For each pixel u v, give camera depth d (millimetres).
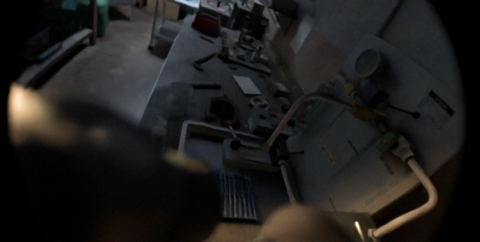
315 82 937
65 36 1704
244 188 544
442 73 424
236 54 1231
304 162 581
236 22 1688
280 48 1391
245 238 443
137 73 2071
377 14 656
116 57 2142
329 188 470
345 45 792
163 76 795
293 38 1236
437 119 278
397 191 318
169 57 926
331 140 501
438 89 284
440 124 272
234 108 750
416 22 508
